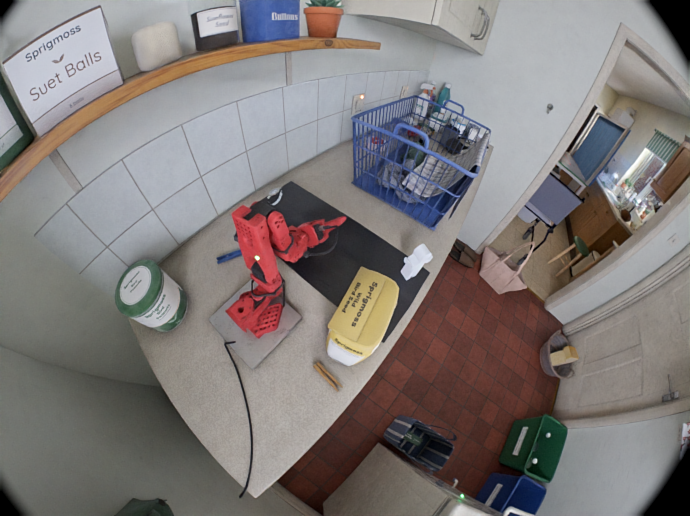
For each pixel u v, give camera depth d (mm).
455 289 1540
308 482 806
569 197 1053
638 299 588
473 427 968
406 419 908
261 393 368
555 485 418
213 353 401
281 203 654
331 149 856
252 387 373
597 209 1472
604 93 1556
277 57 426
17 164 63
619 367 548
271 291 395
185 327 424
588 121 2257
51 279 241
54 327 265
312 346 431
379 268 545
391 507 408
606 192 1354
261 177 668
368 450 929
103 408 359
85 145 216
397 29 629
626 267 685
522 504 477
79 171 229
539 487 462
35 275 200
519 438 780
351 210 655
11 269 141
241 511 434
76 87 97
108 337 444
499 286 1485
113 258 378
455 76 997
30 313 196
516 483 526
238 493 528
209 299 469
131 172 327
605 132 1329
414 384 1154
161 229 469
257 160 610
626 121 1120
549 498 378
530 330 1337
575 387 850
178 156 403
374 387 1145
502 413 995
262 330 413
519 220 2106
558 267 1742
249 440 311
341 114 769
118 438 324
